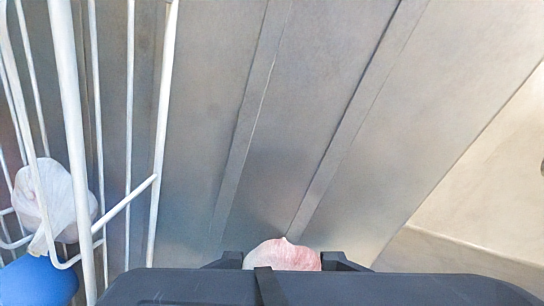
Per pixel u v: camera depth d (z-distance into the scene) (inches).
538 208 14.82
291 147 7.15
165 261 10.89
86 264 5.62
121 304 5.69
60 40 3.24
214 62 6.49
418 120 6.12
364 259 8.50
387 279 5.41
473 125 5.94
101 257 11.78
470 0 4.97
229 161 7.76
